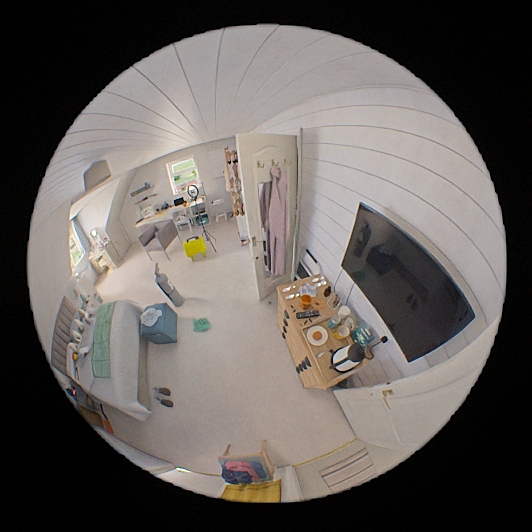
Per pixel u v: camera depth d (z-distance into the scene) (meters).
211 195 4.001
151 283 2.442
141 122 0.416
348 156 0.646
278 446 0.678
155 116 0.448
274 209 1.234
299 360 1.144
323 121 0.660
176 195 3.595
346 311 0.963
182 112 0.592
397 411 0.284
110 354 0.792
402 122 0.217
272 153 1.011
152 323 1.366
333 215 1.003
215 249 3.099
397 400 0.328
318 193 1.094
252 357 1.530
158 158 2.649
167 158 2.772
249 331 1.784
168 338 1.471
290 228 1.680
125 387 0.648
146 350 1.409
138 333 1.346
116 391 0.501
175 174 3.293
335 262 1.136
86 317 0.942
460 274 0.206
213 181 3.739
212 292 2.267
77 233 1.612
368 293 0.665
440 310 0.249
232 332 1.776
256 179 1.081
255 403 1.112
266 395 1.183
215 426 0.854
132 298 2.148
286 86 0.434
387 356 0.639
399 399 0.318
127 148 0.740
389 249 0.488
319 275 1.337
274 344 1.642
